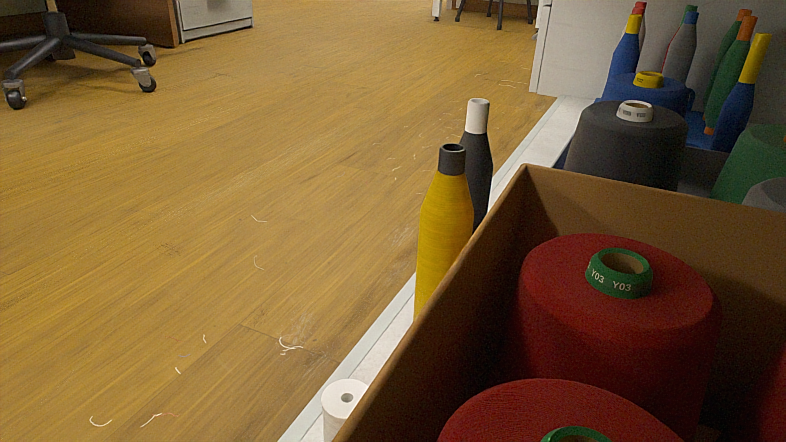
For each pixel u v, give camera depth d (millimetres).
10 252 918
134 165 1234
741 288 378
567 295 309
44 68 1883
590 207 398
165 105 1603
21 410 640
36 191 1108
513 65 2196
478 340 389
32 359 710
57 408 644
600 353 290
